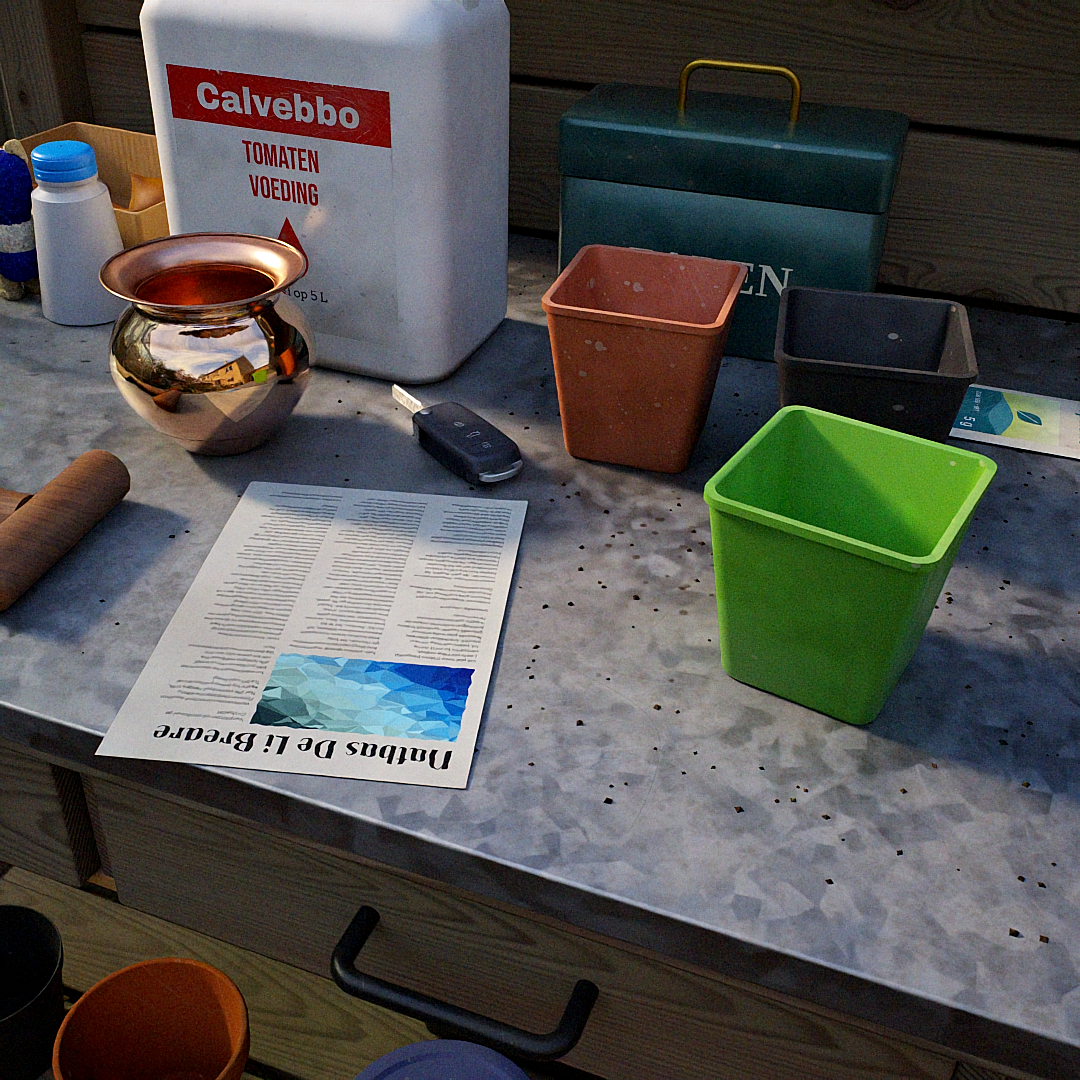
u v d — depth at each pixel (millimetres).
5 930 1135
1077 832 477
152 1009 1076
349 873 542
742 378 793
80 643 560
